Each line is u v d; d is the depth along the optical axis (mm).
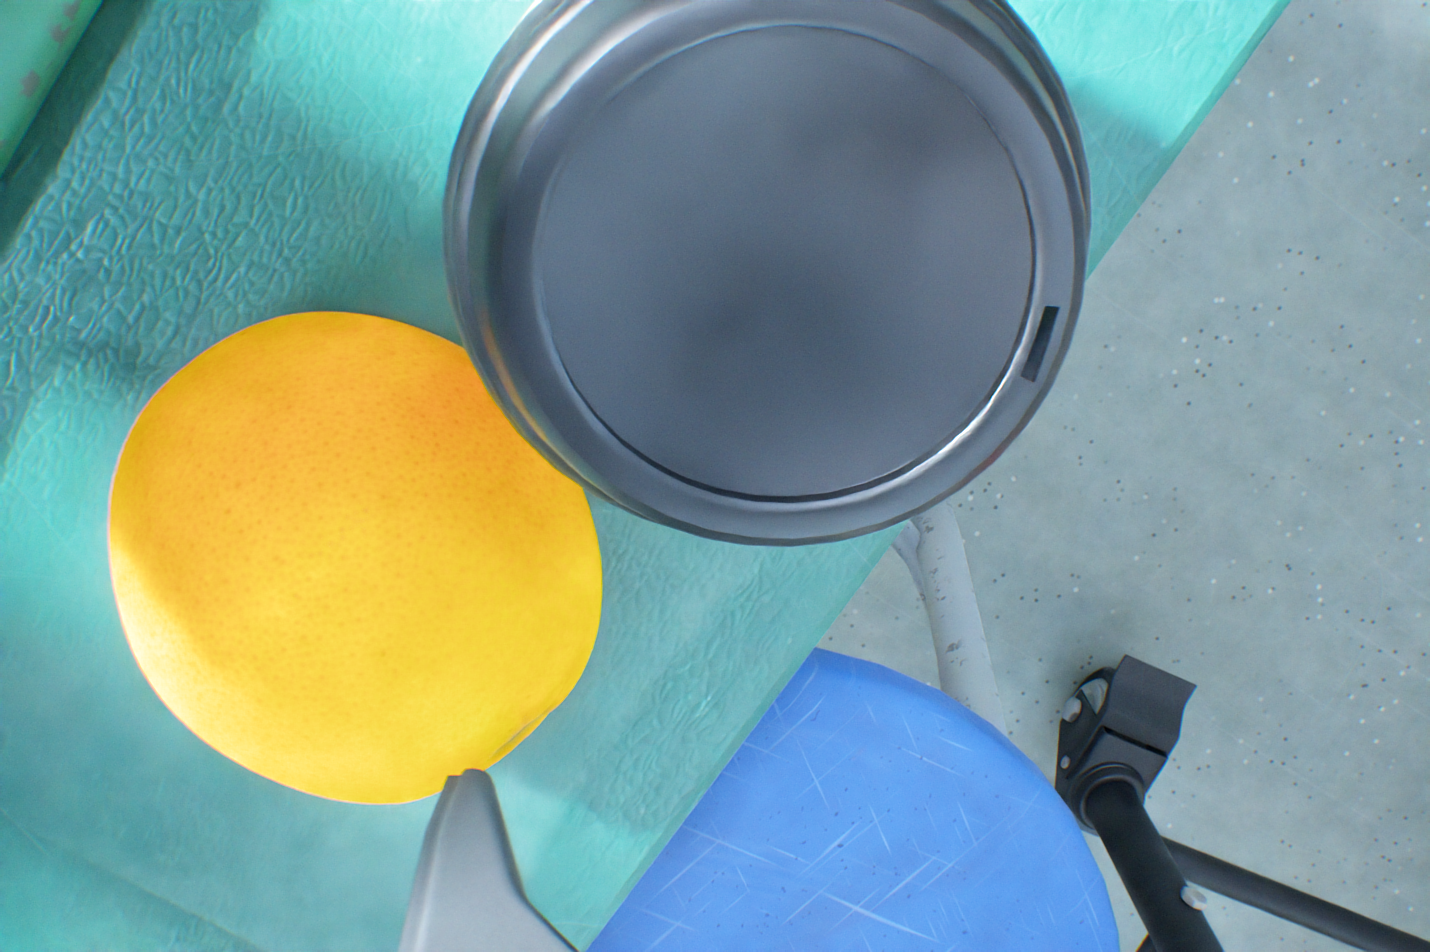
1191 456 1171
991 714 799
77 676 326
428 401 266
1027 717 1220
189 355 309
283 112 298
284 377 265
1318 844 1277
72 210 299
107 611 322
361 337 273
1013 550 1180
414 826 342
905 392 209
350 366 266
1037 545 1181
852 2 193
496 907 121
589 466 208
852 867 707
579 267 203
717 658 336
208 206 301
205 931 345
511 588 264
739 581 332
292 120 298
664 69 196
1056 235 202
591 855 347
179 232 302
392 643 257
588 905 351
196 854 339
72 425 311
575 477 217
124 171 298
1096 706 1172
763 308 205
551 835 345
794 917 712
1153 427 1162
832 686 684
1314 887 1288
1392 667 1236
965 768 696
